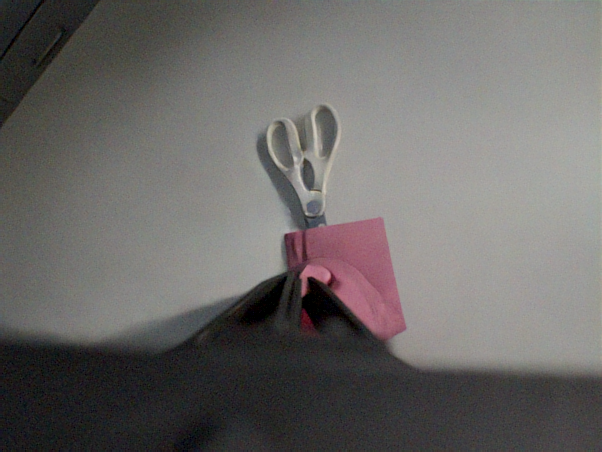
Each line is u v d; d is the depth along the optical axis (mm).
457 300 206
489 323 196
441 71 235
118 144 393
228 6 349
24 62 667
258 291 75
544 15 211
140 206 354
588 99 193
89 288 370
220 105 328
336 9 286
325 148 266
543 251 190
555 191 192
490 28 225
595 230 181
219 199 306
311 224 251
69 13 637
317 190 254
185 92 355
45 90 507
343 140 260
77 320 370
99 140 413
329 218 254
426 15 248
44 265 420
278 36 310
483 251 204
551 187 194
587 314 176
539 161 199
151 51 397
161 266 325
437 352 205
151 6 415
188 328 296
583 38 199
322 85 278
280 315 55
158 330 312
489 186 209
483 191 210
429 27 245
